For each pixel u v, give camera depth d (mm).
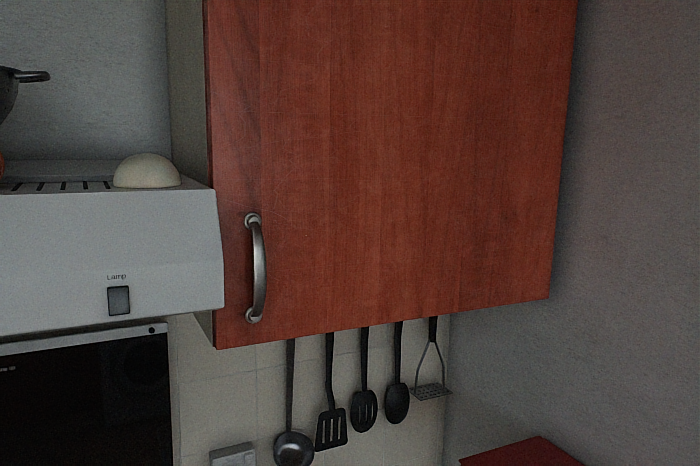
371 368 1214
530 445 1001
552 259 993
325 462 1205
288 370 1098
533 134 891
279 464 1116
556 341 997
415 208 816
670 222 791
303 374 1140
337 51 717
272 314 743
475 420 1227
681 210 775
